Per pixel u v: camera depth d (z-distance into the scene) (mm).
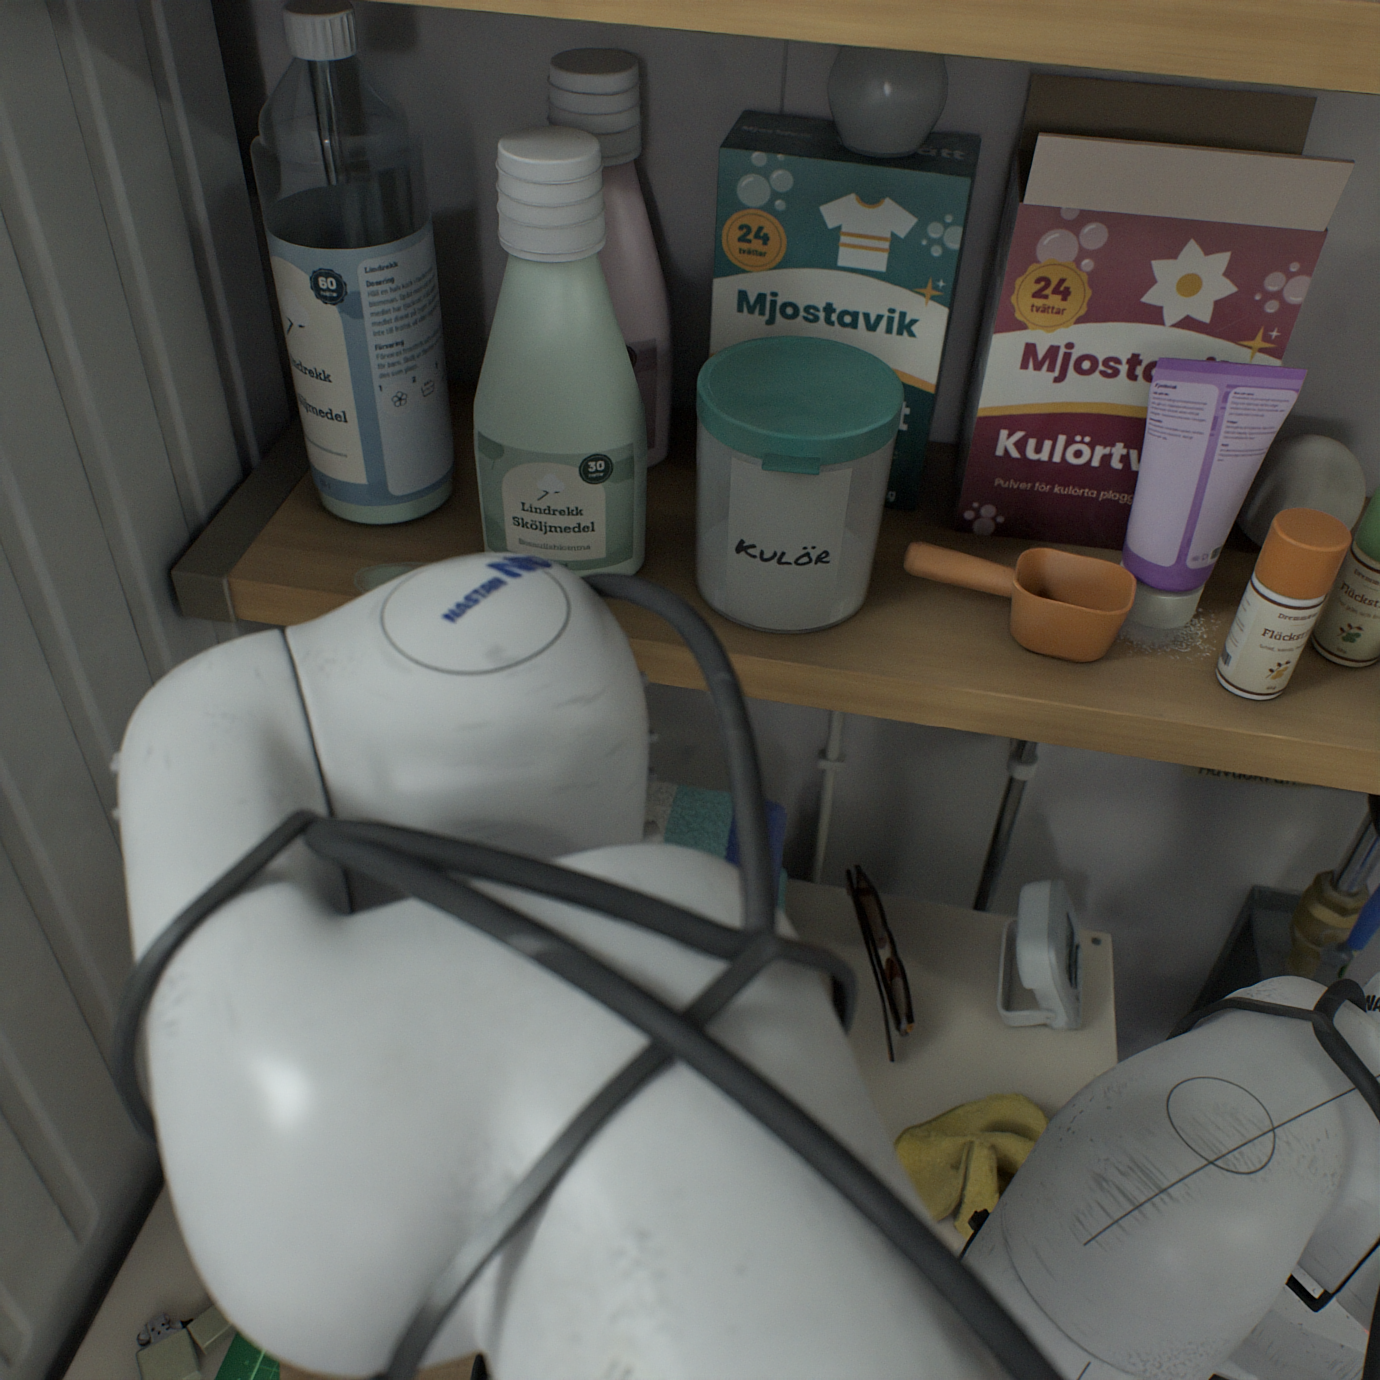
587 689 295
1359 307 767
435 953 232
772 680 713
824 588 700
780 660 704
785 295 740
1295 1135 394
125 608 716
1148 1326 380
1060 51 486
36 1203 719
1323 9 461
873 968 934
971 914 1017
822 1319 189
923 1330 193
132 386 691
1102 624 681
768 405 656
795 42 733
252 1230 214
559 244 615
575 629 301
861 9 489
